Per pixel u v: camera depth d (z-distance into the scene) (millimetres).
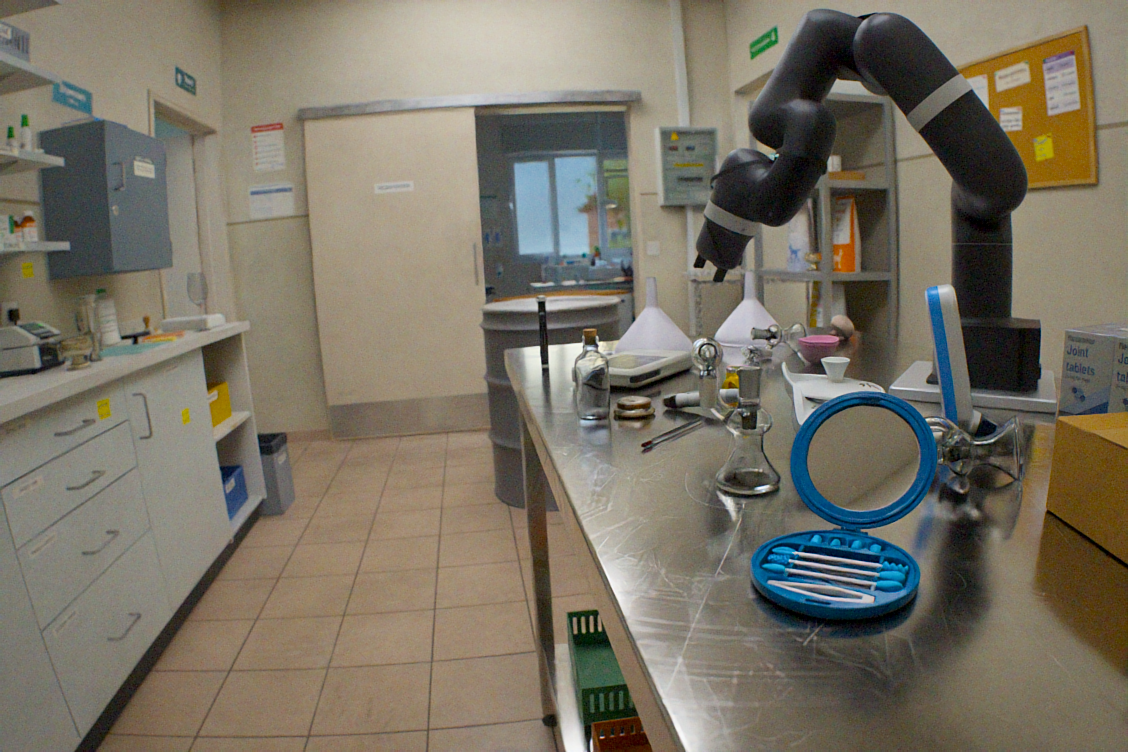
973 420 580
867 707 246
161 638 1763
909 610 314
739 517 459
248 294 3932
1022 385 690
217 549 2186
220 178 3669
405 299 4021
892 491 397
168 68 2902
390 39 3776
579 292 4793
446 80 3869
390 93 3838
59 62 1937
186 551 1927
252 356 4001
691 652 304
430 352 4098
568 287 6496
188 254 3675
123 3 2374
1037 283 1829
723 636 315
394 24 3762
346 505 2998
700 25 4003
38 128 1844
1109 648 246
